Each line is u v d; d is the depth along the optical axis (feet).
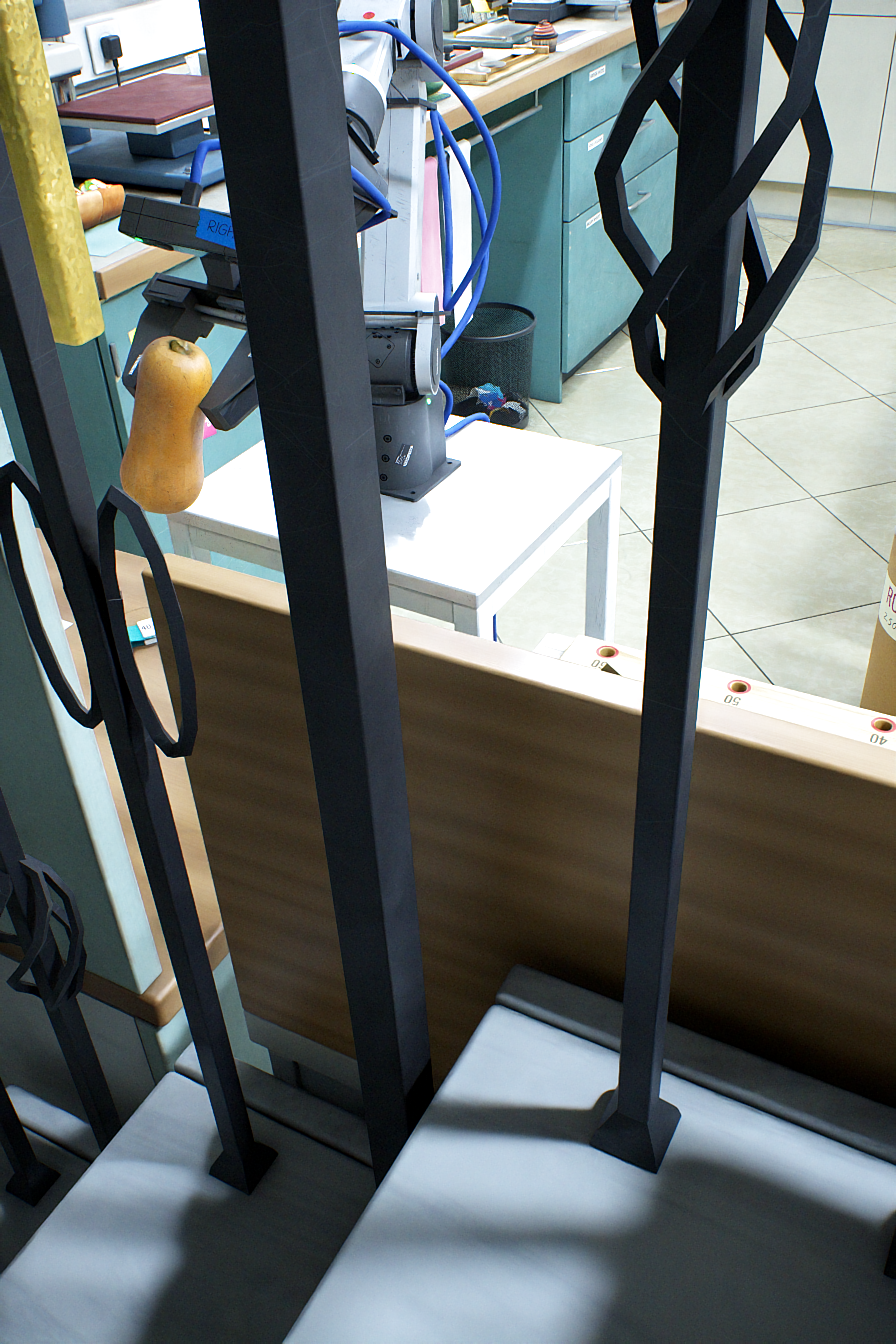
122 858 2.292
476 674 1.432
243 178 0.909
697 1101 1.449
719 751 1.319
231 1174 1.993
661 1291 1.272
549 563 8.953
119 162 6.712
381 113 3.053
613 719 1.367
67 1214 1.976
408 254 3.623
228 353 6.626
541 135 9.866
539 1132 1.425
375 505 1.107
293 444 1.033
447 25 9.917
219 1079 1.850
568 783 1.459
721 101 0.734
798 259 0.772
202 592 1.590
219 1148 2.060
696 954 1.519
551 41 9.260
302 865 1.833
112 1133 2.229
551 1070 1.492
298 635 1.167
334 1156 2.039
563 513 3.770
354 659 1.150
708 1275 1.283
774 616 8.284
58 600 3.687
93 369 5.926
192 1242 1.929
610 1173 1.380
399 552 3.596
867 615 8.248
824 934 1.395
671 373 0.848
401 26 3.243
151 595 1.645
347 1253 1.318
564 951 1.643
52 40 6.785
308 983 2.021
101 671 1.391
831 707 2.729
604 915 1.562
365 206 2.925
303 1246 1.917
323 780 1.276
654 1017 1.256
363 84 3.006
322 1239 1.925
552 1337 1.239
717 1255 1.300
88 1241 1.938
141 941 2.417
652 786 1.076
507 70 8.729
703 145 0.753
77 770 2.113
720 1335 1.234
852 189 14.759
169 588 1.275
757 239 0.841
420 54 3.211
